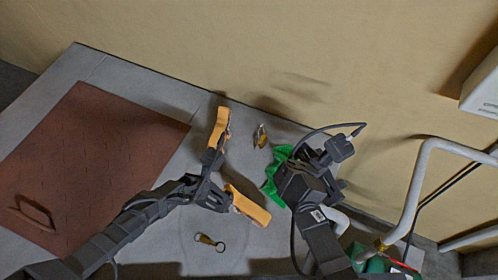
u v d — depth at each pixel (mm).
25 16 1399
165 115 1123
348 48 729
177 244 905
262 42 841
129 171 1025
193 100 1154
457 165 894
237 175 994
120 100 1171
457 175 930
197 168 1017
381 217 1425
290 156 624
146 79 1220
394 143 941
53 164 1060
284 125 1071
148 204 609
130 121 1121
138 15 1002
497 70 535
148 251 902
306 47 784
